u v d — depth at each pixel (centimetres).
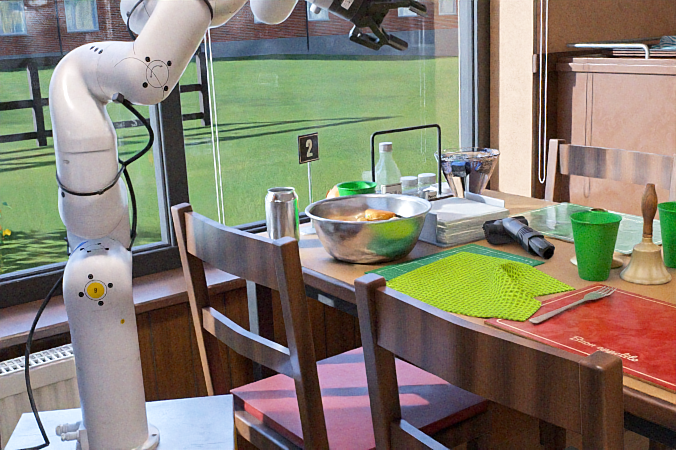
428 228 165.0
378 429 111.8
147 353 187.0
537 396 84.9
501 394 88.6
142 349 186.1
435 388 165.2
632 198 240.5
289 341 130.9
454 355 92.9
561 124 255.7
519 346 85.4
